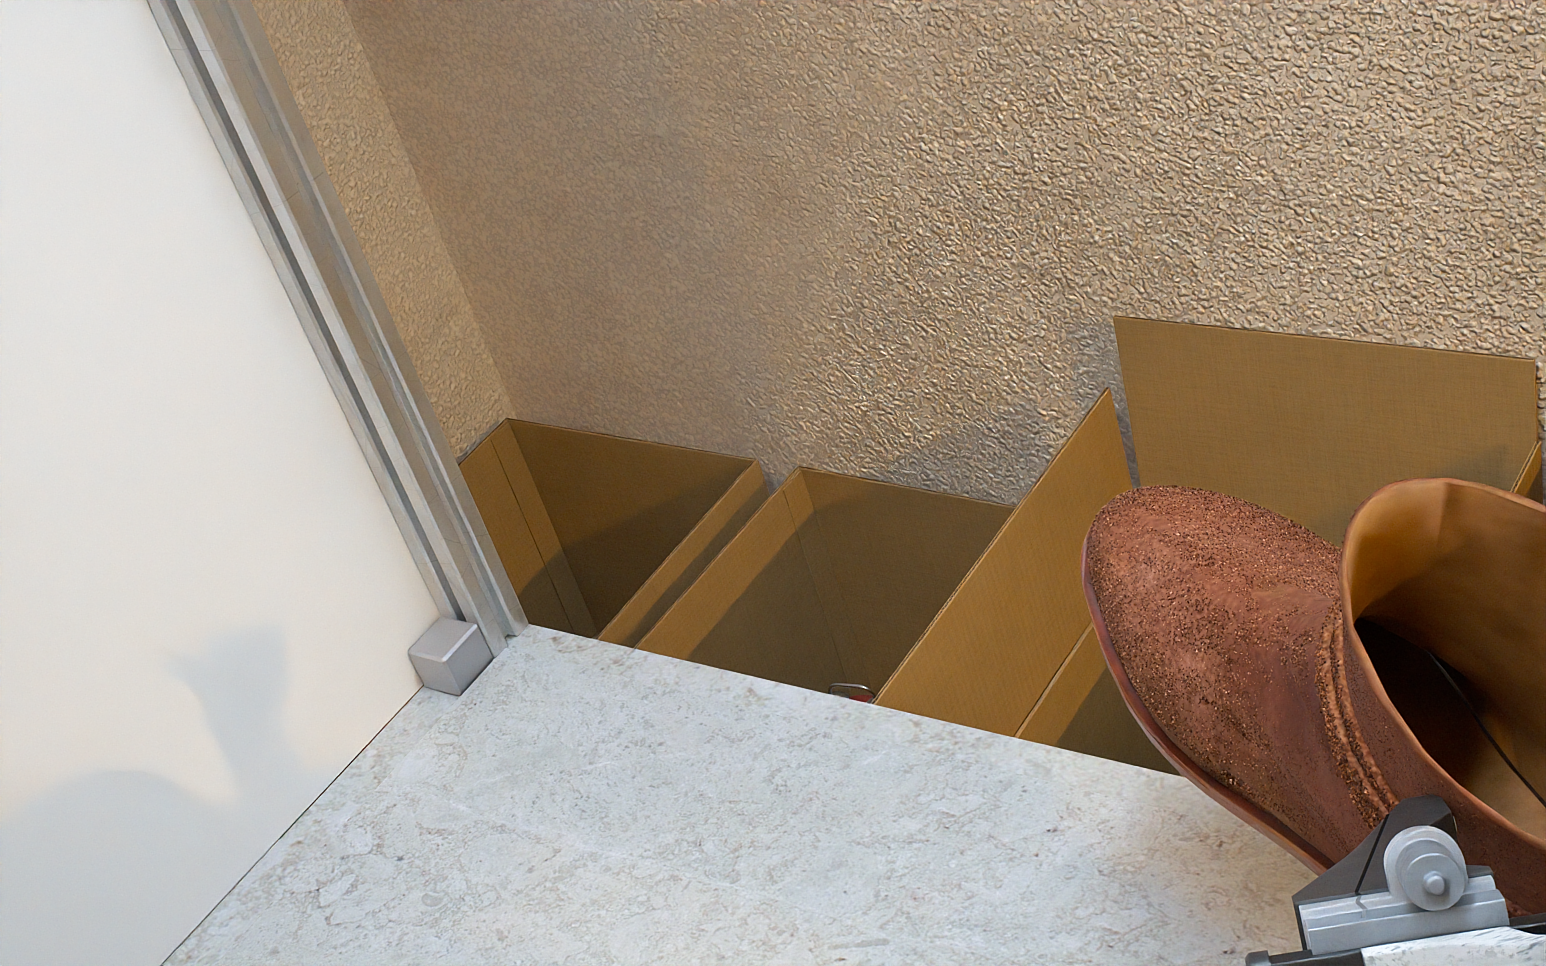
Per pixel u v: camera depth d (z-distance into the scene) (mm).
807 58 1608
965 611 1459
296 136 915
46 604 878
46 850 897
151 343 903
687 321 1896
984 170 1582
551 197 1889
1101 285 1591
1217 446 1591
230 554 958
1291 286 1492
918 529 1844
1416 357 1443
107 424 891
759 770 954
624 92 1747
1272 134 1418
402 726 1055
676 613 1772
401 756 1036
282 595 988
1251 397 1544
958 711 1470
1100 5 1428
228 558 957
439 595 1066
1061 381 1681
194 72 889
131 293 891
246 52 891
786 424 1913
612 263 1902
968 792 907
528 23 1757
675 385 1967
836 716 973
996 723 1519
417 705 1066
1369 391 1482
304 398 981
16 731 875
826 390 1850
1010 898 852
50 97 844
